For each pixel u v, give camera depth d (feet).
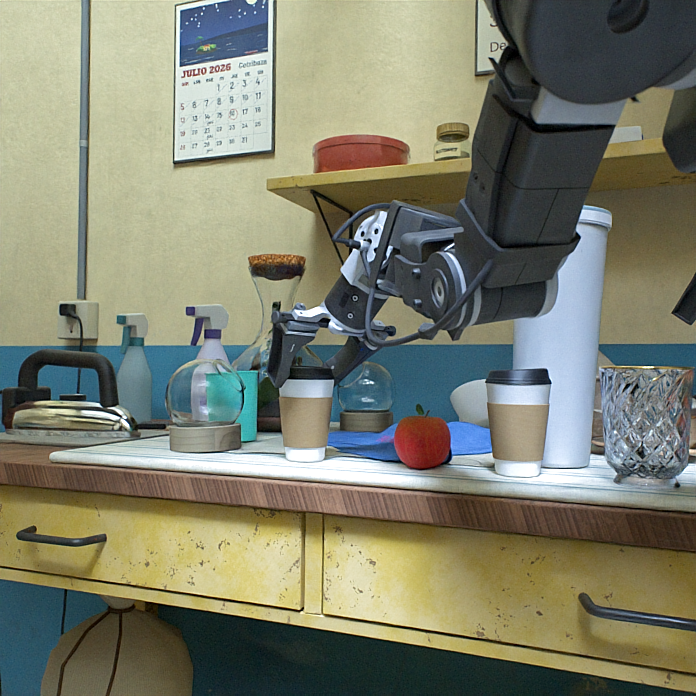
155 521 2.727
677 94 1.455
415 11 4.558
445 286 1.691
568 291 2.526
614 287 4.063
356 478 2.378
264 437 3.535
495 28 4.335
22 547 2.968
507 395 2.320
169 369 5.182
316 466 2.540
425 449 2.426
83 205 5.450
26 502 2.968
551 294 1.726
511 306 1.715
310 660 4.713
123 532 2.781
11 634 5.668
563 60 1.197
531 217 1.487
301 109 4.841
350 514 2.361
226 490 2.539
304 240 4.805
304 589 2.525
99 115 5.487
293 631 4.764
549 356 2.542
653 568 2.075
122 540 2.782
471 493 2.238
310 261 4.783
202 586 2.641
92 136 5.507
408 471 2.446
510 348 4.270
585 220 2.515
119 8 5.442
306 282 4.790
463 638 2.289
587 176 1.453
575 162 1.415
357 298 2.434
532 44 1.170
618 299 4.053
